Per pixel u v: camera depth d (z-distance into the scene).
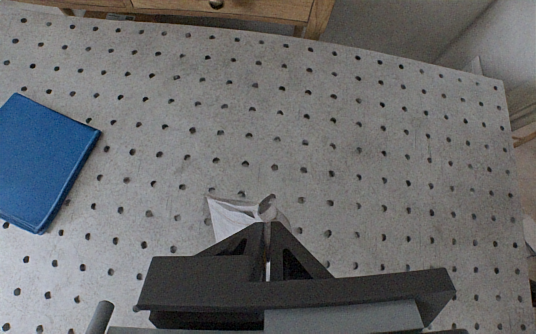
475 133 0.540
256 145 0.484
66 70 0.482
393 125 0.522
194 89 0.498
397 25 0.967
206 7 0.574
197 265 0.078
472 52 0.906
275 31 1.061
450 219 0.490
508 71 0.756
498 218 0.501
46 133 0.441
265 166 0.478
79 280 0.403
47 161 0.430
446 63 1.053
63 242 0.414
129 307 0.403
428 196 0.496
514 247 0.497
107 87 0.483
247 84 0.510
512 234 0.496
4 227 0.411
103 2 0.557
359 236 0.468
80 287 0.401
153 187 0.462
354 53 0.552
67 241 0.415
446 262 0.470
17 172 0.420
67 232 0.418
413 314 0.065
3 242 0.403
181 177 0.459
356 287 0.070
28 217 0.406
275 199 0.466
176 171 0.460
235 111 0.495
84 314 0.392
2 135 0.432
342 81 0.532
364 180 0.490
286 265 0.121
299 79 0.523
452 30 0.954
